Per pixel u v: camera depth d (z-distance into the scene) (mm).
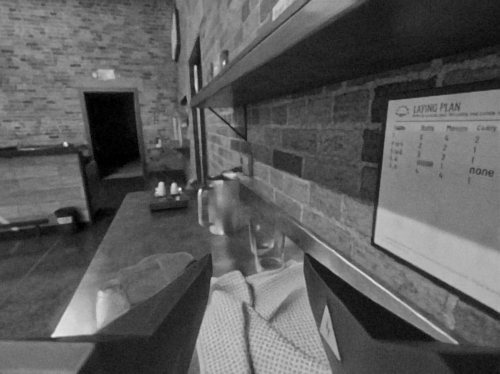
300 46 270
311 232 694
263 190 1058
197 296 98
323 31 226
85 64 5437
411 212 403
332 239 627
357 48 284
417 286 416
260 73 413
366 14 192
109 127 10857
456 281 348
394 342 58
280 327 461
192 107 1227
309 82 529
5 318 1749
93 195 3538
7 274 2278
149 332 67
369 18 200
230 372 368
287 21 271
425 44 277
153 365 67
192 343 94
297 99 726
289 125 786
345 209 570
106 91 5648
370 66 385
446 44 280
